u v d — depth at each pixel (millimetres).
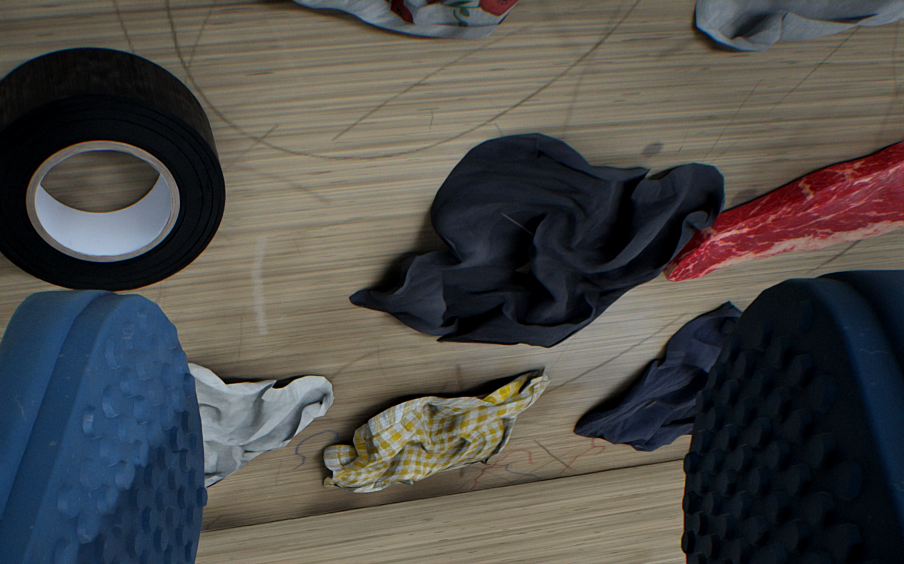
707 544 80
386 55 203
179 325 287
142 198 230
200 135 194
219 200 214
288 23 190
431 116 224
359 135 225
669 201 266
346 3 180
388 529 466
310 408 345
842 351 56
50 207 220
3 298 257
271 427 344
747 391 73
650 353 371
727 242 289
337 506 463
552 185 250
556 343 330
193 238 225
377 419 359
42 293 74
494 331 304
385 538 463
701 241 287
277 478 416
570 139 241
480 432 395
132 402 75
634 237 274
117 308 71
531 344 312
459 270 289
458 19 184
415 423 363
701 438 83
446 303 304
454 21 185
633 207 268
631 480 489
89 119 184
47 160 192
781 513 64
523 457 452
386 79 210
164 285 267
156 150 195
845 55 229
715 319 353
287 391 329
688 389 398
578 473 489
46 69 182
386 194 248
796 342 63
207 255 258
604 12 203
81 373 65
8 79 186
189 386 91
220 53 194
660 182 260
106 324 69
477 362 349
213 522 450
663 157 255
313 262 270
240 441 345
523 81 218
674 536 474
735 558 73
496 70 213
